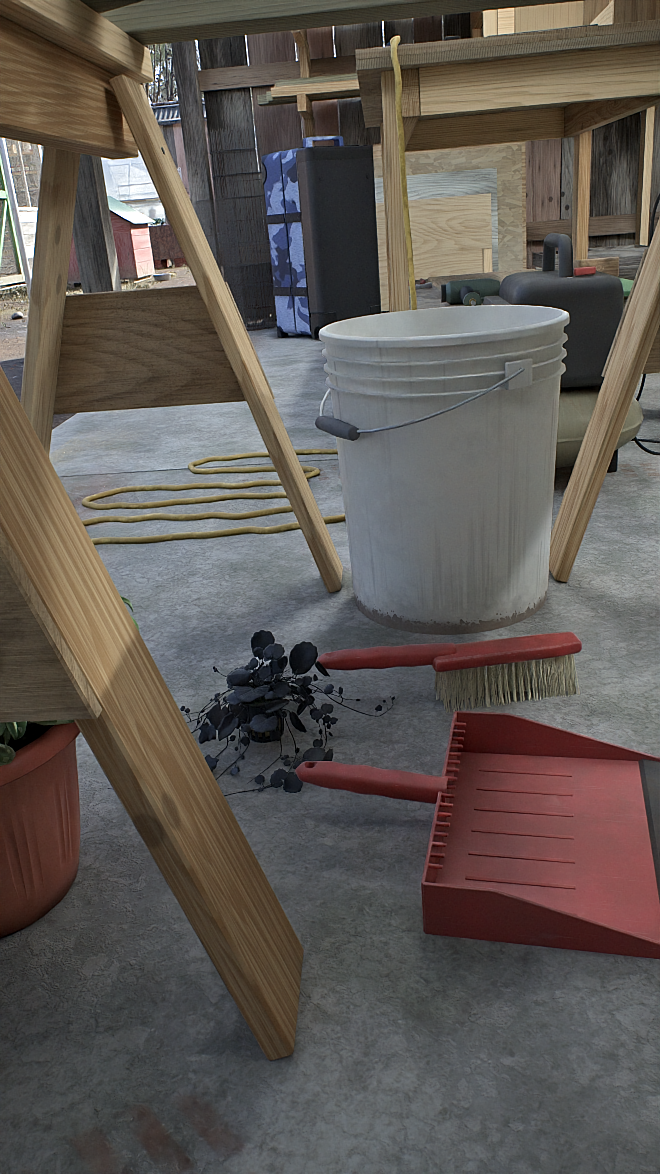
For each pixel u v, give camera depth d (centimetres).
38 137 86.1
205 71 429.6
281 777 84.0
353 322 119.4
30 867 67.7
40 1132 53.9
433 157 427.8
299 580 132.9
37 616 44.5
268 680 90.9
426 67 184.9
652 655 103.0
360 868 73.4
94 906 71.7
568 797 79.6
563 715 92.6
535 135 296.1
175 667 109.7
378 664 93.6
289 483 121.3
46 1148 52.9
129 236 933.3
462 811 79.1
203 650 113.5
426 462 103.1
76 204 268.7
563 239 150.6
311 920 68.4
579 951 63.6
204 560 144.1
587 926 62.6
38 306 114.0
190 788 55.2
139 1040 59.5
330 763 77.5
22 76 80.1
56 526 49.7
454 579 108.8
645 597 117.7
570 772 83.0
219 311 113.1
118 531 161.7
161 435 234.4
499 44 178.3
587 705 94.0
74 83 94.2
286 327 401.7
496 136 296.8
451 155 427.0
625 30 176.3
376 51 179.9
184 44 420.2
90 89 99.5
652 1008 58.7
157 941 67.7
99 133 101.9
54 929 69.7
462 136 297.3
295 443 214.1
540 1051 56.4
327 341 105.9
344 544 145.8
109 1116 54.5
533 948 64.1
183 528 160.3
